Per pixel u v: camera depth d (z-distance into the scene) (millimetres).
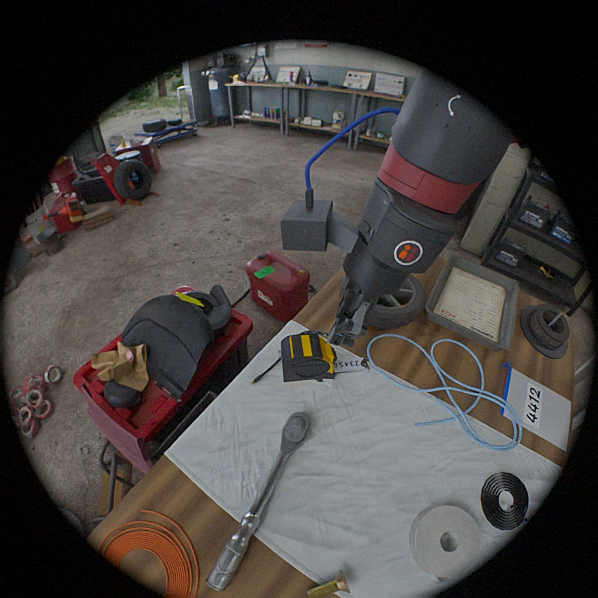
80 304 1740
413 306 510
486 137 154
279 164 3485
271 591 275
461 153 166
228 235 2289
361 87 3641
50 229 2126
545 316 561
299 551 305
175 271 1967
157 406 906
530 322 549
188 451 380
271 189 2925
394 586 276
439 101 152
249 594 271
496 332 531
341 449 389
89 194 2699
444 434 403
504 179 1703
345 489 354
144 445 744
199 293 1106
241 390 445
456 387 457
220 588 259
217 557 297
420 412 426
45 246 2077
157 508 330
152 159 3169
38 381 1314
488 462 372
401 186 203
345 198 2809
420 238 200
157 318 1007
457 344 518
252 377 461
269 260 1543
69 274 1958
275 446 390
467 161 169
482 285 629
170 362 962
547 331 499
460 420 417
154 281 1893
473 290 615
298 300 1596
